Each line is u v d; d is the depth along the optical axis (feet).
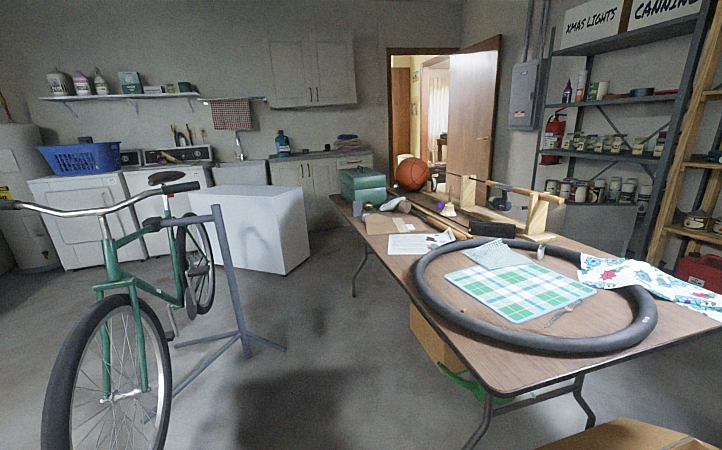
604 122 8.060
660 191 5.948
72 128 10.676
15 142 9.082
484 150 12.239
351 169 6.770
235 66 11.400
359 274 8.541
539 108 9.777
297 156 11.142
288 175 11.234
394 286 7.815
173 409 4.700
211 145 11.989
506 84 11.156
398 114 18.924
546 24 9.133
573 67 8.659
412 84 18.259
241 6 10.896
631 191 6.631
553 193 8.556
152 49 10.599
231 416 4.528
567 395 4.544
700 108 5.257
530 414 4.291
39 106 10.263
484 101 11.839
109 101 10.721
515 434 4.036
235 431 4.299
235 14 10.921
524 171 10.910
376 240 4.326
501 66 11.268
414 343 5.784
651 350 2.134
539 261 3.437
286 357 5.624
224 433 4.280
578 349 2.045
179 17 10.529
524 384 1.891
